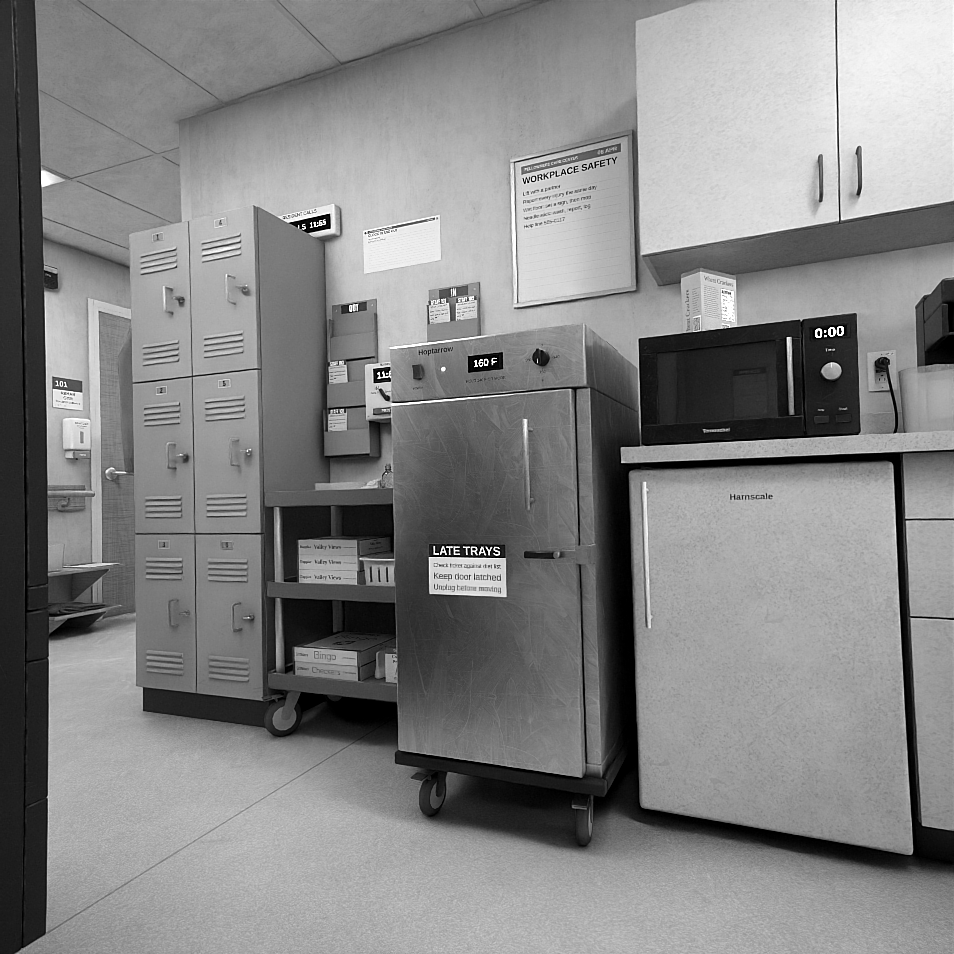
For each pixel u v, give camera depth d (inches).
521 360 60.49
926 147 64.68
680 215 73.49
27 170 47.15
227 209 115.75
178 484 98.29
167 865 59.10
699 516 61.40
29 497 46.35
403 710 64.74
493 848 60.01
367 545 90.36
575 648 58.04
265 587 92.73
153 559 99.93
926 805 54.75
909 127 65.25
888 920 49.59
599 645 59.22
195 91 112.02
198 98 113.94
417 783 73.68
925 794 54.78
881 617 55.69
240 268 94.06
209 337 96.02
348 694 83.84
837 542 56.99
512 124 95.02
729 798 60.18
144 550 100.83
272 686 88.57
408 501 64.79
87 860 60.51
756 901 51.85
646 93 75.13
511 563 60.48
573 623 58.14
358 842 61.70
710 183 72.31
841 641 56.81
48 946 49.27
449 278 98.72
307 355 102.64
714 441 66.41
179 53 102.77
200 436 96.71
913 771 56.81
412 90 101.51
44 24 96.59
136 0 92.16
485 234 96.49
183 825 66.10
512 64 95.13
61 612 159.35
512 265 94.78
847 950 46.50
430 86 100.30
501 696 60.73
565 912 50.87
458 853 59.35
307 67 106.34
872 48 66.59
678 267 79.61
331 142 107.29
